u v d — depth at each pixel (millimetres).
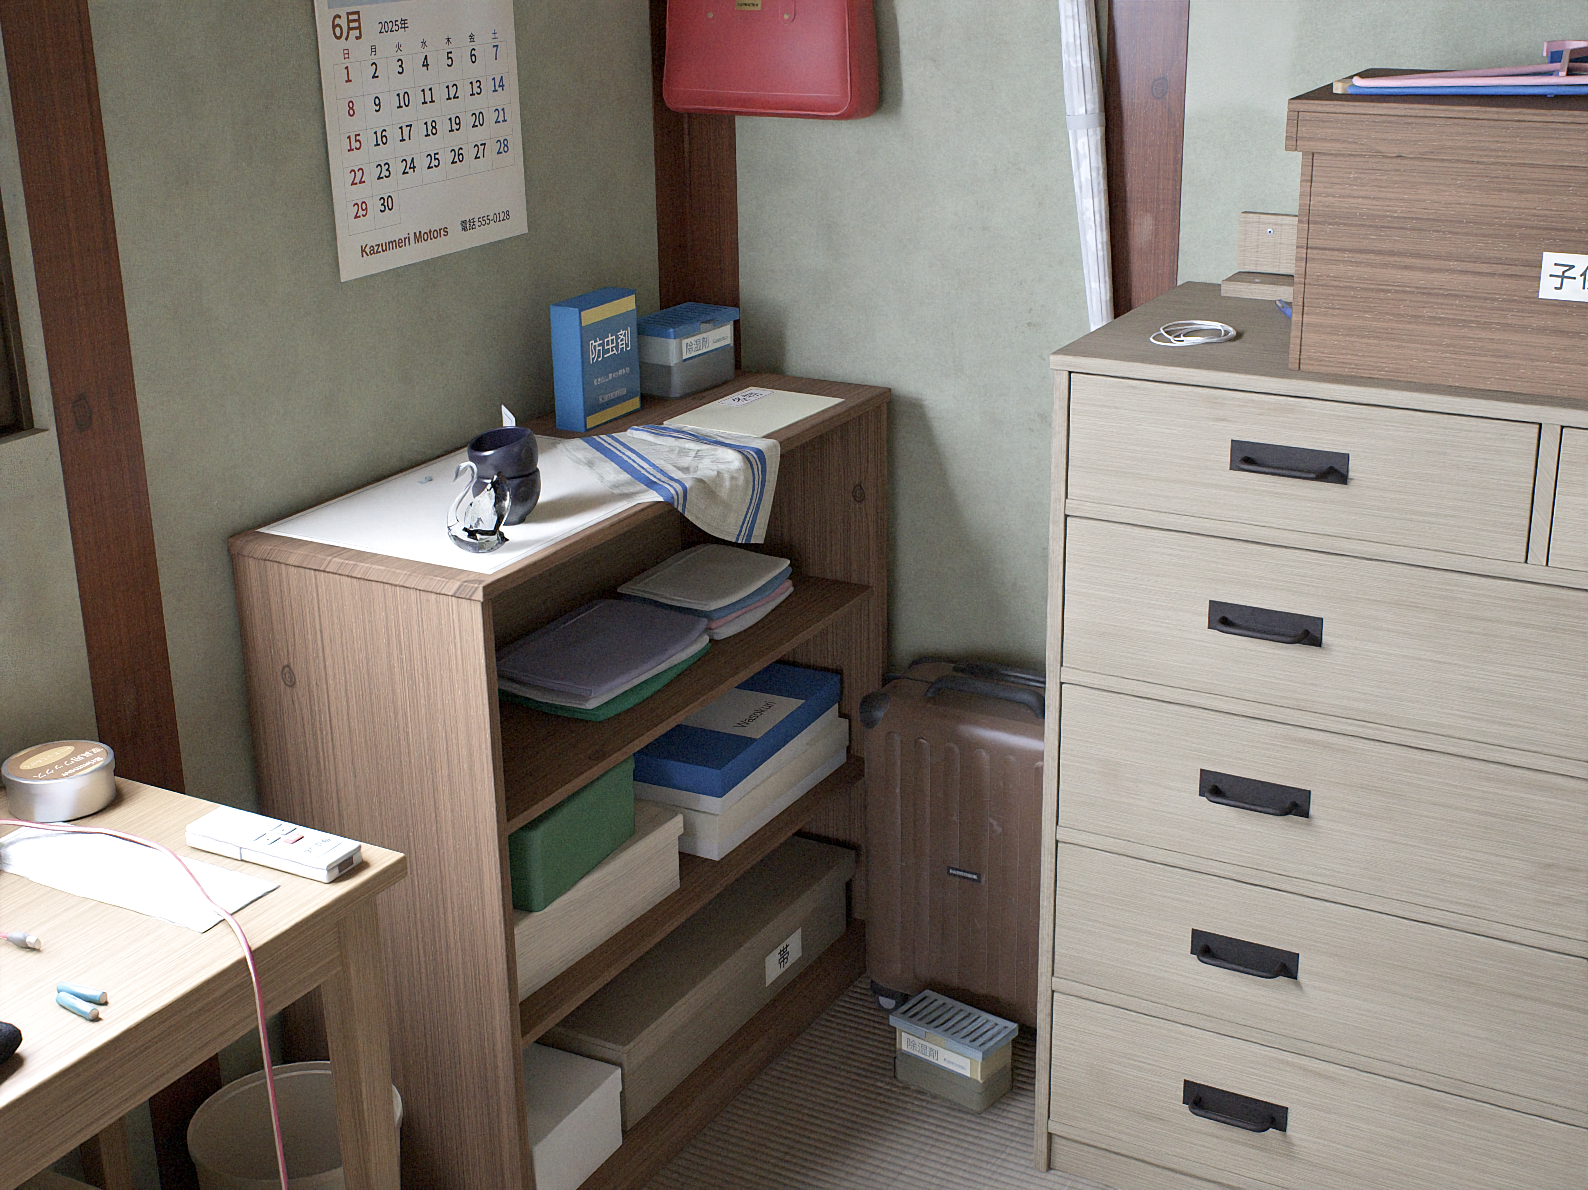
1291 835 2321
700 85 2784
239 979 1727
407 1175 2439
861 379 2932
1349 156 2099
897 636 3030
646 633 2636
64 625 2097
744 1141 2703
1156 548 2298
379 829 2288
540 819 2368
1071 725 2418
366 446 2457
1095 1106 2561
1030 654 2930
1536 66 2093
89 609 2119
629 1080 2595
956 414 2874
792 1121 2744
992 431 2855
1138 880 2436
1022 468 2849
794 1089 2815
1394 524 2158
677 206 2960
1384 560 2184
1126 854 2433
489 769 2179
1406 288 2111
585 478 2457
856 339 2917
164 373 2163
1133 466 2283
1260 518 2228
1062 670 2402
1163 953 2448
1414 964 2294
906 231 2829
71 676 2115
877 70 2738
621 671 2519
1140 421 2263
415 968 2326
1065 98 2616
